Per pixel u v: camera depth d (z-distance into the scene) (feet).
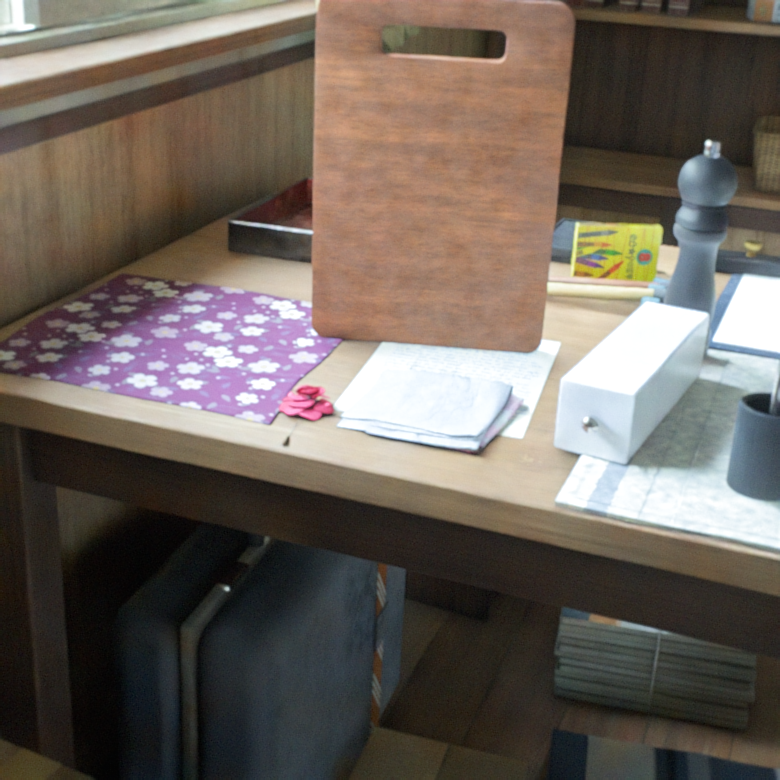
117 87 4.560
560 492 3.150
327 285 4.018
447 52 7.997
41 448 3.821
